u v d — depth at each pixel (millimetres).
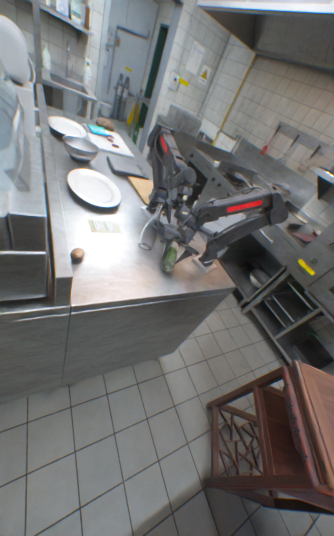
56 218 617
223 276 964
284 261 1773
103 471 1030
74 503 931
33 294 531
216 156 2917
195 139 3287
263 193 707
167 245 830
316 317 2018
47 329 630
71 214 861
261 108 2687
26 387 910
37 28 1367
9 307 523
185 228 734
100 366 1068
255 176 2741
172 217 1175
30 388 936
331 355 2041
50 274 631
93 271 700
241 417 1367
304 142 2266
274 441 919
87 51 2664
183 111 3267
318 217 2183
